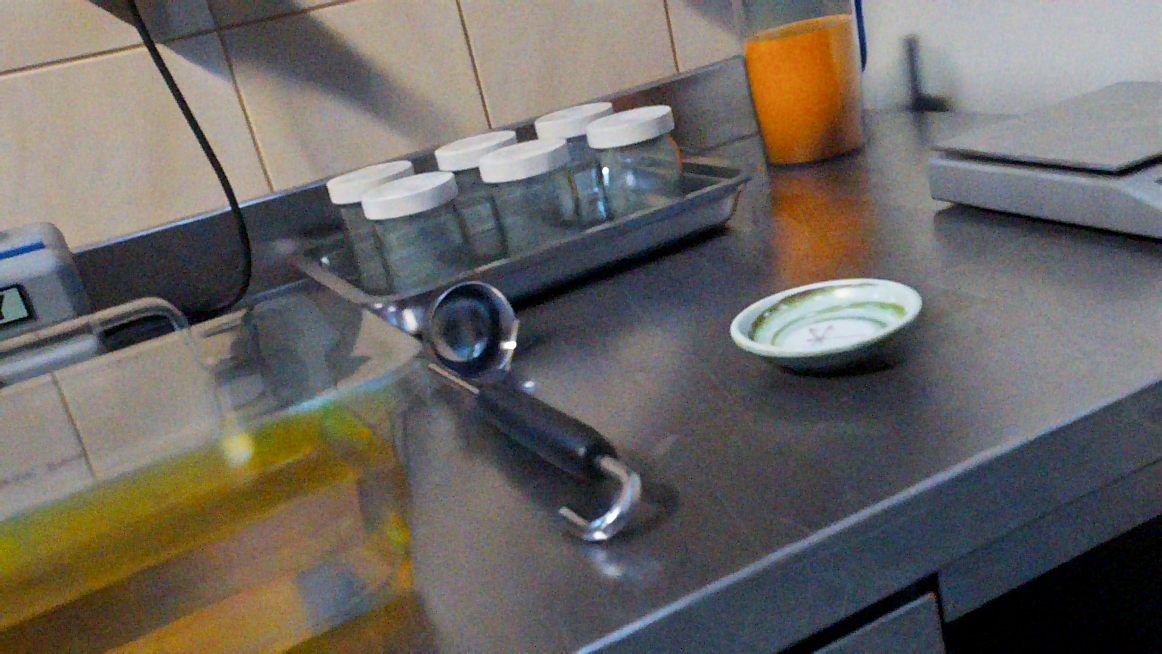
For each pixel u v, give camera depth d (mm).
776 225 851
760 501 472
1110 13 936
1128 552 1122
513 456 568
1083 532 546
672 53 1183
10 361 720
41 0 934
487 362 702
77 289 736
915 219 788
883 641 466
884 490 460
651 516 480
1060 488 489
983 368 545
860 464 483
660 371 630
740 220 887
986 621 1364
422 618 447
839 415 531
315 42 1027
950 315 615
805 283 714
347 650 438
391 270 969
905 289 599
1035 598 1269
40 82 944
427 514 529
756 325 619
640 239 830
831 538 441
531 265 788
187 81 989
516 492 530
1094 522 547
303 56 1025
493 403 573
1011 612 1315
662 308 730
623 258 831
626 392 613
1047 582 1242
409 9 1057
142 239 953
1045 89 1015
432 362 684
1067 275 632
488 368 696
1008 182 730
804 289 635
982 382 532
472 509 524
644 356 657
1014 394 514
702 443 534
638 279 801
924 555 463
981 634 1382
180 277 972
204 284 981
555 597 439
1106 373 515
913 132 1032
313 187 1004
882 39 1176
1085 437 489
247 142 1019
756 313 623
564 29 1126
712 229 864
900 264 708
